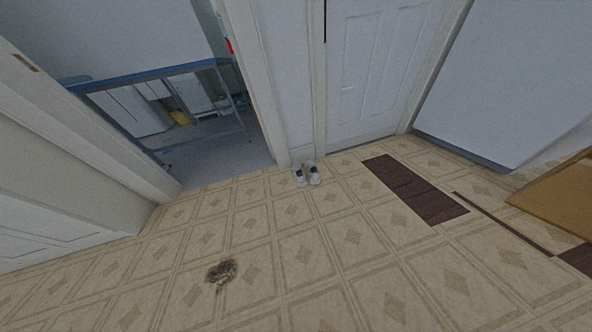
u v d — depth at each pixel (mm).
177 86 2337
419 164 1057
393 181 978
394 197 882
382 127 1283
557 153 811
